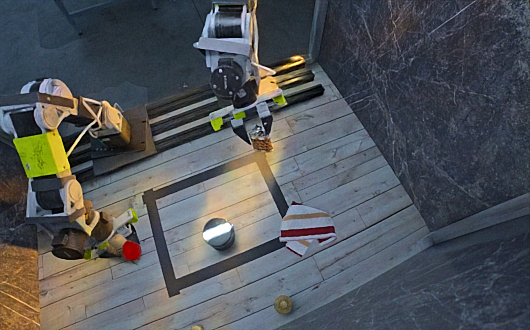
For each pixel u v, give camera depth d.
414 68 0.580
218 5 0.494
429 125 0.601
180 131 0.873
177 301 0.644
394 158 0.782
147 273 0.673
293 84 0.948
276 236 0.723
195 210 0.754
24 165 0.449
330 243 0.714
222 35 0.477
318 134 0.869
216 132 0.871
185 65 2.210
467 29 0.428
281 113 0.906
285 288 0.662
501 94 0.414
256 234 0.725
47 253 0.688
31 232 0.693
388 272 0.641
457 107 0.508
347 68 0.843
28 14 2.610
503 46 0.385
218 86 0.462
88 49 2.336
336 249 0.707
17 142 0.439
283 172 0.809
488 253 0.325
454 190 0.591
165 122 0.860
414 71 0.584
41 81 0.481
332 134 0.870
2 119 0.424
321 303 0.645
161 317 0.625
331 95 0.943
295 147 0.847
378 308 0.357
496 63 0.404
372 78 0.742
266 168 0.814
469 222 0.540
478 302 0.207
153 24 2.479
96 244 0.584
